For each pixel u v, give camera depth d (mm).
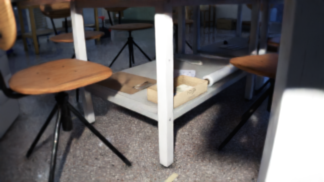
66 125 1020
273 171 276
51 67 1022
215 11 5863
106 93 1238
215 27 5821
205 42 3933
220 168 1066
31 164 1097
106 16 7683
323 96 226
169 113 986
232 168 1061
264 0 1648
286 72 238
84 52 1319
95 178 1019
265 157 333
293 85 235
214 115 1551
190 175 1031
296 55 224
